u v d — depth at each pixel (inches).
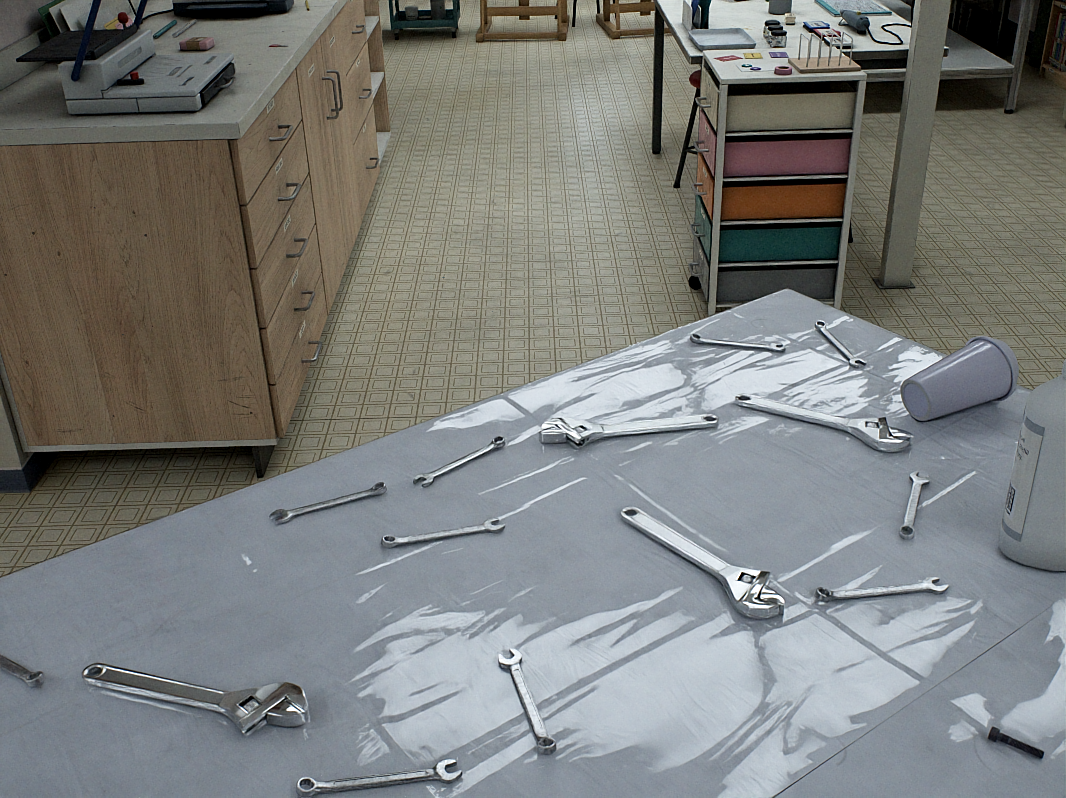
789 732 40.94
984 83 236.58
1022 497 47.56
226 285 100.05
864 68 137.87
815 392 63.04
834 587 48.08
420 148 206.71
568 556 50.50
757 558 49.98
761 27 147.57
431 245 163.83
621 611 47.09
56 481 110.90
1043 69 238.82
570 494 54.82
